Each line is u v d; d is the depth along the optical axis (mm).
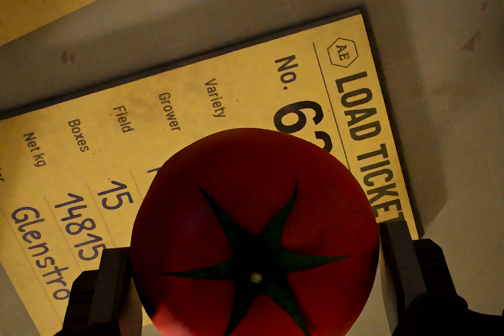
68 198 413
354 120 407
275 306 262
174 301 262
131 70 391
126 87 390
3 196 410
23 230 420
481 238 449
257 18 384
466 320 241
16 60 384
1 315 447
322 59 391
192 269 260
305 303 262
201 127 402
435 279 262
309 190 262
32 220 417
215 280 261
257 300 263
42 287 436
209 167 263
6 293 441
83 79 391
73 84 392
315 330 264
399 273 258
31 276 432
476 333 241
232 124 402
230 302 261
